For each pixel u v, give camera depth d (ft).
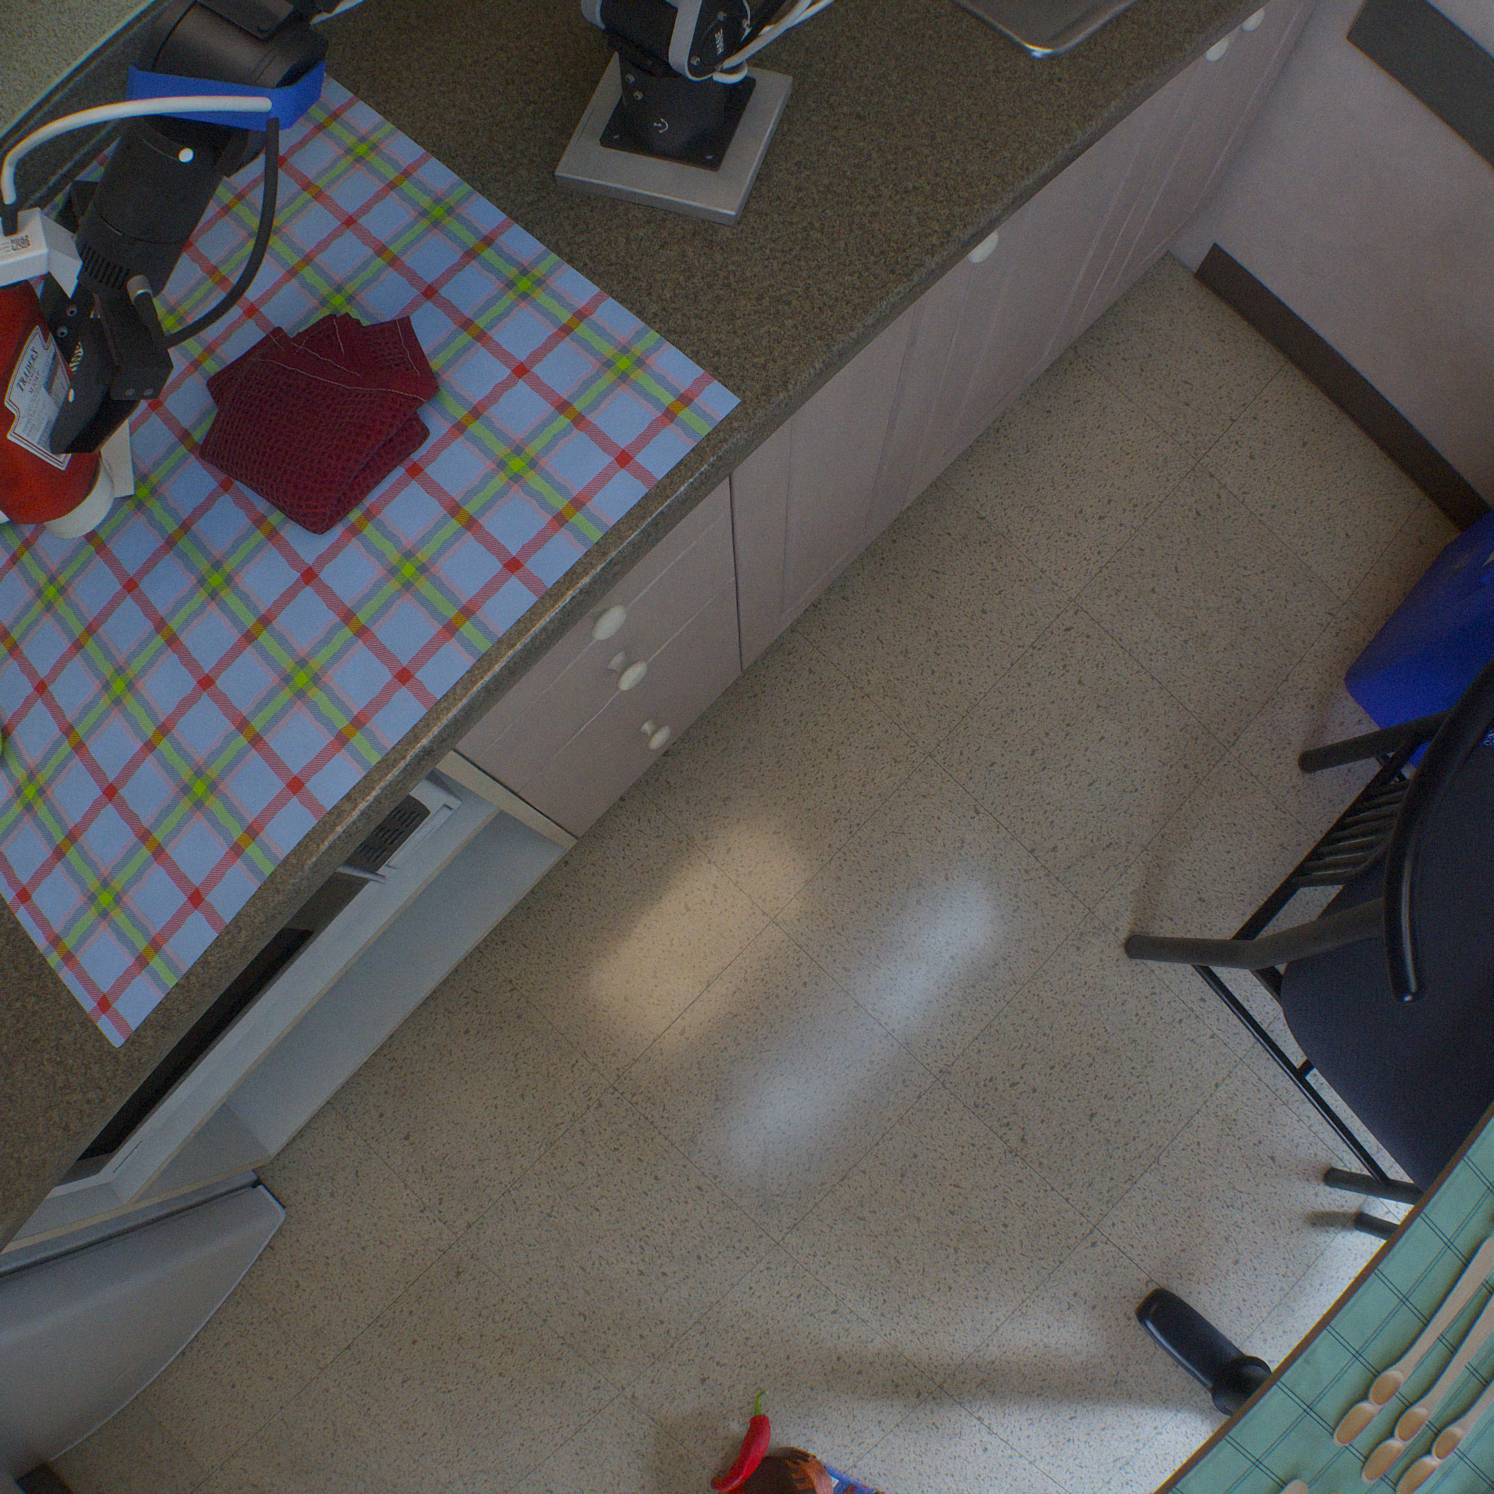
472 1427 5.060
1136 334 5.961
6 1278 2.968
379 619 2.565
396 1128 5.300
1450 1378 2.821
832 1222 5.244
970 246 2.793
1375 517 5.808
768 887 5.493
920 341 3.491
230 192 2.757
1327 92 4.304
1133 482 5.822
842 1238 5.232
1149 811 5.554
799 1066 5.361
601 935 5.454
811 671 5.657
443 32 2.842
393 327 2.641
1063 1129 5.313
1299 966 4.036
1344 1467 2.827
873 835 5.533
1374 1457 2.819
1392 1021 3.906
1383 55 3.838
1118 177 3.770
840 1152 5.297
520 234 2.723
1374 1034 3.905
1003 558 5.751
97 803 2.495
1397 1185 4.522
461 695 2.540
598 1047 5.371
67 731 2.522
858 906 5.480
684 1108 5.328
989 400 4.962
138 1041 2.412
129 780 2.504
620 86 2.735
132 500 2.614
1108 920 5.471
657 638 3.709
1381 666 5.213
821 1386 5.112
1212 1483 2.832
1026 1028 5.390
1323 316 5.493
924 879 5.501
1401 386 5.407
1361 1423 2.835
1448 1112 3.827
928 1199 5.262
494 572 2.582
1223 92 3.932
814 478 3.751
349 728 2.525
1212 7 2.881
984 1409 5.089
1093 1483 5.014
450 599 2.572
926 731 5.612
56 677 2.543
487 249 2.716
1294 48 4.239
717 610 4.037
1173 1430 5.056
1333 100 4.315
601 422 2.640
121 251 1.602
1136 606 5.717
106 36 2.582
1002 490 5.809
